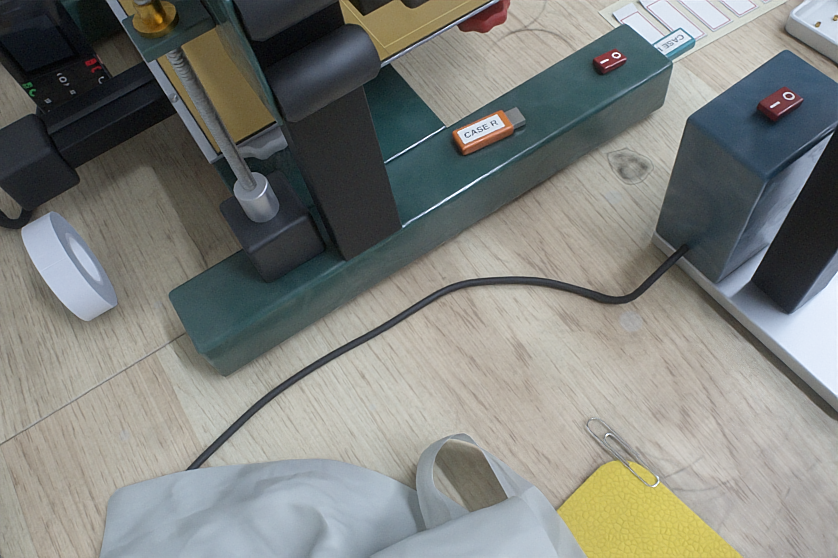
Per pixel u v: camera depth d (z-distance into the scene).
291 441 0.445
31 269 0.530
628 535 0.393
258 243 0.407
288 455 0.441
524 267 0.480
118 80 0.509
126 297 0.509
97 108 0.497
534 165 0.478
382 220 0.428
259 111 0.437
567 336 0.454
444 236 0.481
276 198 0.414
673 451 0.414
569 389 0.438
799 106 0.360
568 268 0.476
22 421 0.474
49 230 0.453
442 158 0.468
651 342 0.445
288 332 0.462
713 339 0.441
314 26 0.298
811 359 0.412
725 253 0.409
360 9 0.293
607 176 0.505
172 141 0.570
